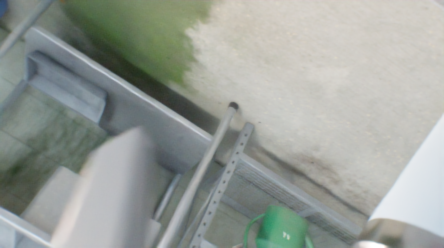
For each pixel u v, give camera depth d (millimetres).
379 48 1453
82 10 1937
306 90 1747
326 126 1866
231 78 1879
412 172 171
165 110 1903
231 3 1563
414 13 1307
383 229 158
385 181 1992
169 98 2191
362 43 1465
